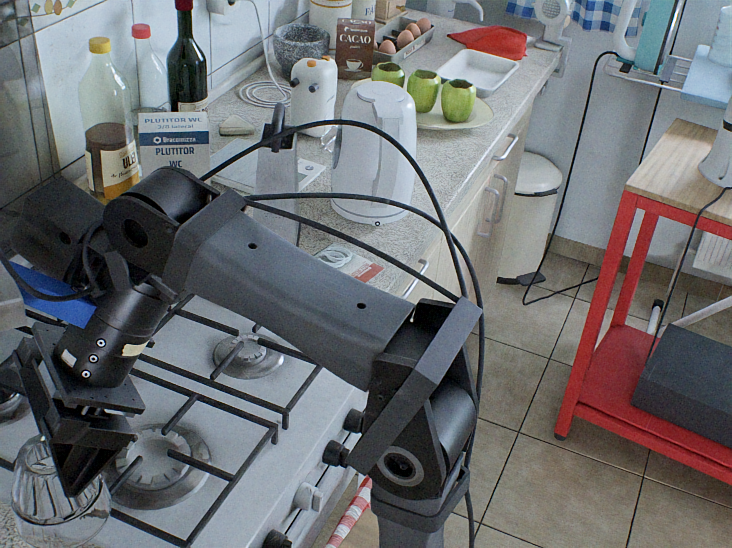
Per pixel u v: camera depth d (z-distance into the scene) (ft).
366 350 1.945
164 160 4.702
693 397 7.079
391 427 1.974
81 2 4.694
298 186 4.905
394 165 4.673
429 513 2.151
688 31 8.253
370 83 4.907
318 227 2.128
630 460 7.595
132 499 3.492
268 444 3.796
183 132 4.630
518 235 9.145
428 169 5.658
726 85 7.021
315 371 4.025
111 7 4.941
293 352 4.090
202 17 5.837
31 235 2.274
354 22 6.455
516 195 8.876
